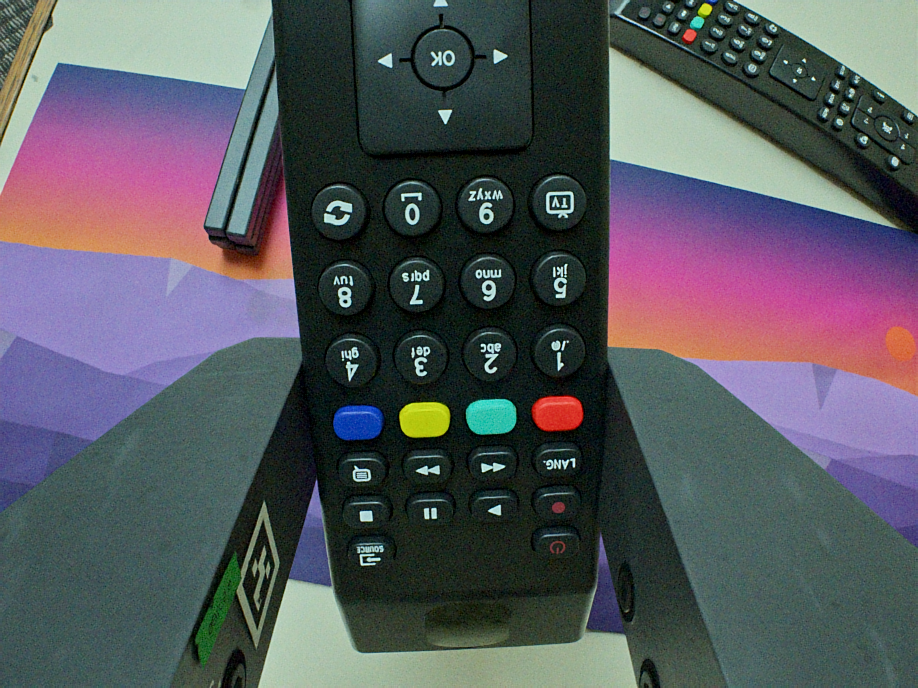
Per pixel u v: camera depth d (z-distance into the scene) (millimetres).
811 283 274
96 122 263
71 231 250
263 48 254
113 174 258
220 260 253
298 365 97
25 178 254
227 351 100
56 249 248
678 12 281
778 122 281
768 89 273
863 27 322
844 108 273
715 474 78
